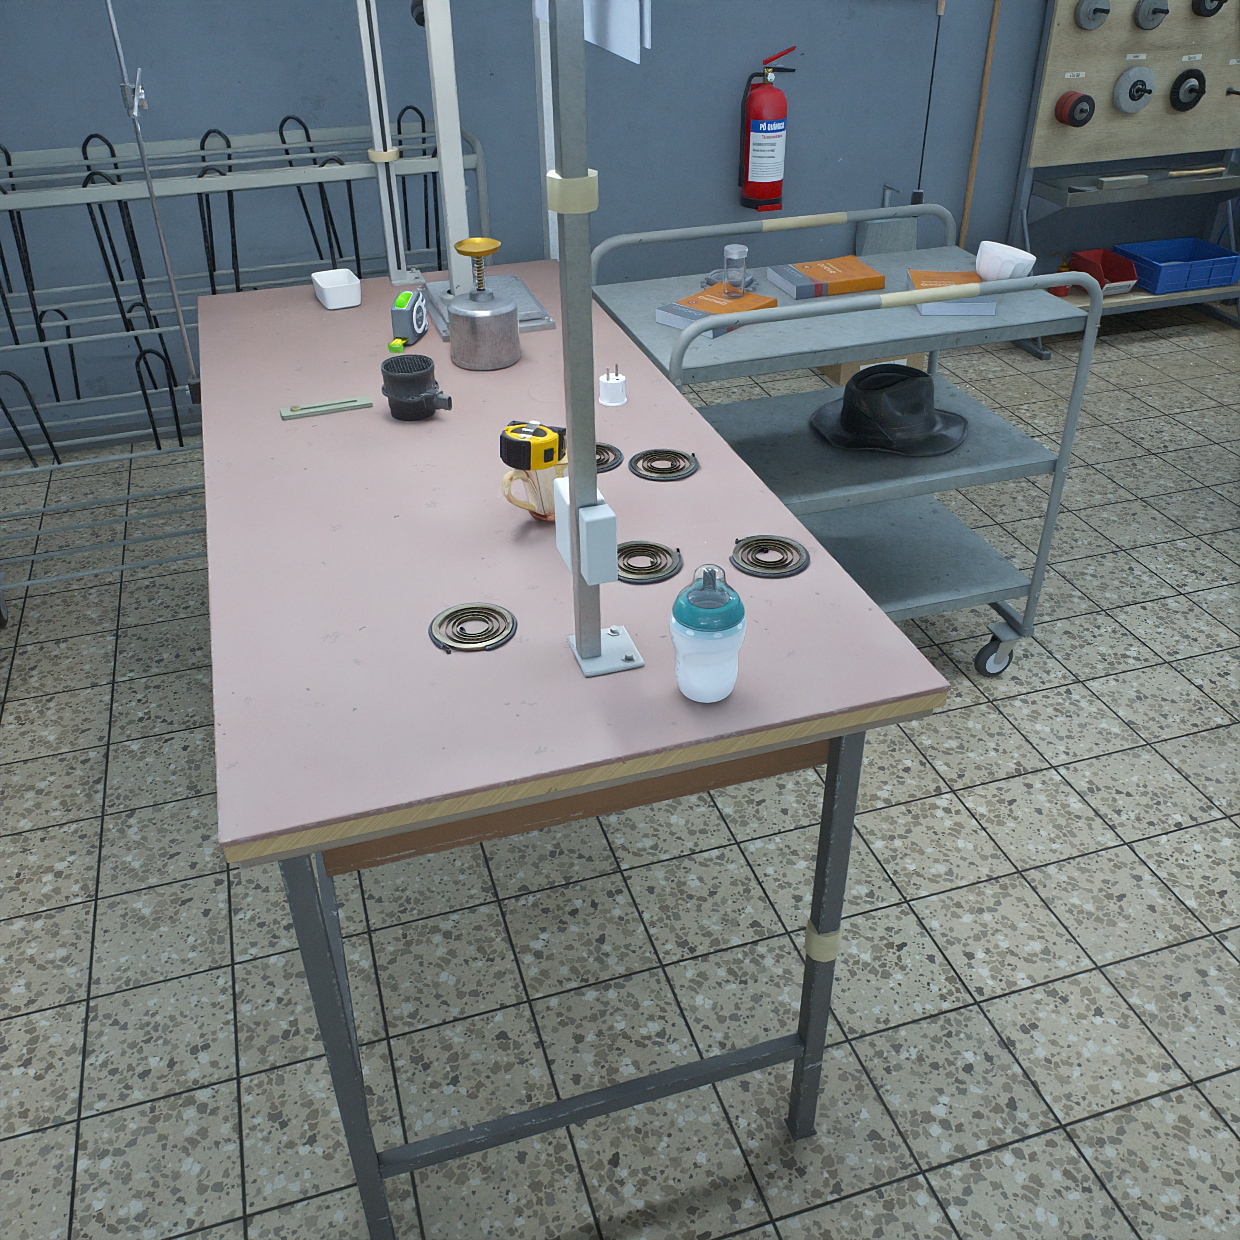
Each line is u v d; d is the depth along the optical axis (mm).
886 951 2155
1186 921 2205
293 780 1170
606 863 2351
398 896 2285
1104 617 3067
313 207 3838
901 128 4308
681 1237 1718
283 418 1906
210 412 1941
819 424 2689
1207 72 4457
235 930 2219
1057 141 4420
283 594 1463
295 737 1227
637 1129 1863
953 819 2443
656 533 1580
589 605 1291
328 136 2788
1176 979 2093
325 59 3622
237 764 1192
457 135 2135
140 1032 2030
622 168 4076
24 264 2361
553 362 2108
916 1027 2016
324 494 1689
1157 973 2105
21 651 3005
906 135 4329
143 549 3436
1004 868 2325
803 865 2339
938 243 4607
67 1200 1778
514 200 4023
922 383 2589
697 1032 2014
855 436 2632
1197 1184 1775
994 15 4150
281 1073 1958
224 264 3848
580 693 1284
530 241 4114
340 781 1168
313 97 3667
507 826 1462
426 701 1276
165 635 3057
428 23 2025
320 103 3682
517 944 2181
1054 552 3350
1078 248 4816
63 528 2931
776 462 2548
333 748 1211
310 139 2770
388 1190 1784
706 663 1231
